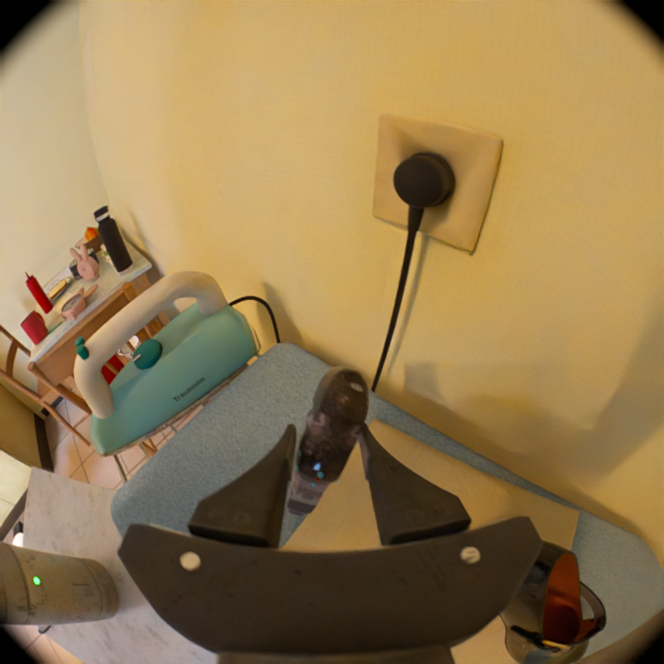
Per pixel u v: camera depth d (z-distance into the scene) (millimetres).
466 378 236
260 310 435
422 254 188
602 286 103
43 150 418
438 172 115
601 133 52
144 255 906
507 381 203
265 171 226
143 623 102
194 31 113
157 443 1006
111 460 893
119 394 211
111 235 583
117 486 811
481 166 112
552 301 137
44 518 141
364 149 156
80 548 141
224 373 298
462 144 109
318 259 266
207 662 88
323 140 168
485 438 269
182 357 252
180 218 426
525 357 177
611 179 64
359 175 175
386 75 105
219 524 61
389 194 163
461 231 148
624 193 62
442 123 107
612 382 123
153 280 1070
